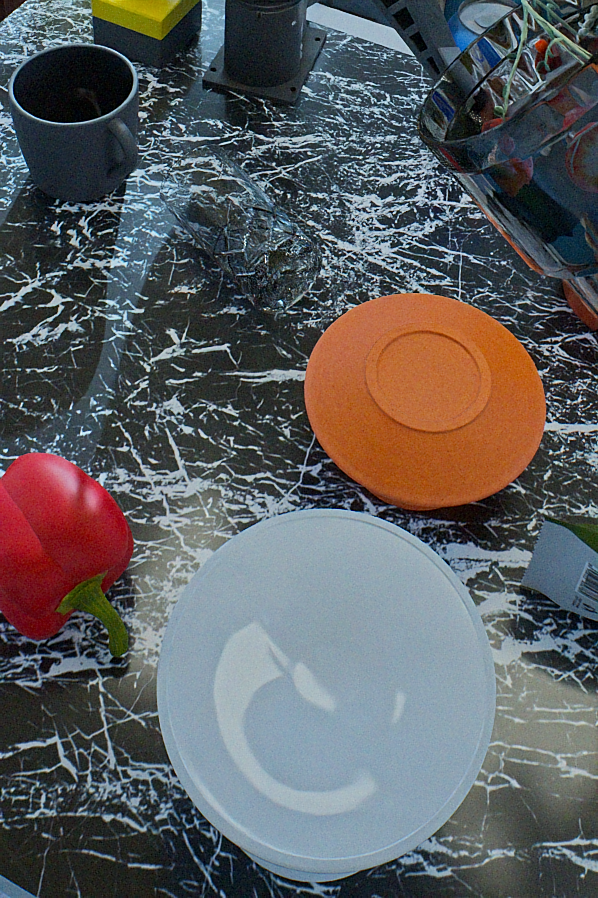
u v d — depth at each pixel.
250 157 0.893
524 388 0.672
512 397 0.663
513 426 0.650
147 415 0.709
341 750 0.491
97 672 0.590
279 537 0.558
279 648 0.523
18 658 0.593
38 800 0.544
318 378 0.668
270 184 0.872
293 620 0.533
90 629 0.607
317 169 0.889
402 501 0.617
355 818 0.468
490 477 0.628
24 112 0.787
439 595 0.542
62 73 0.858
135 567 0.635
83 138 0.790
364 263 0.819
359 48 1.010
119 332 0.755
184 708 0.495
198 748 0.483
